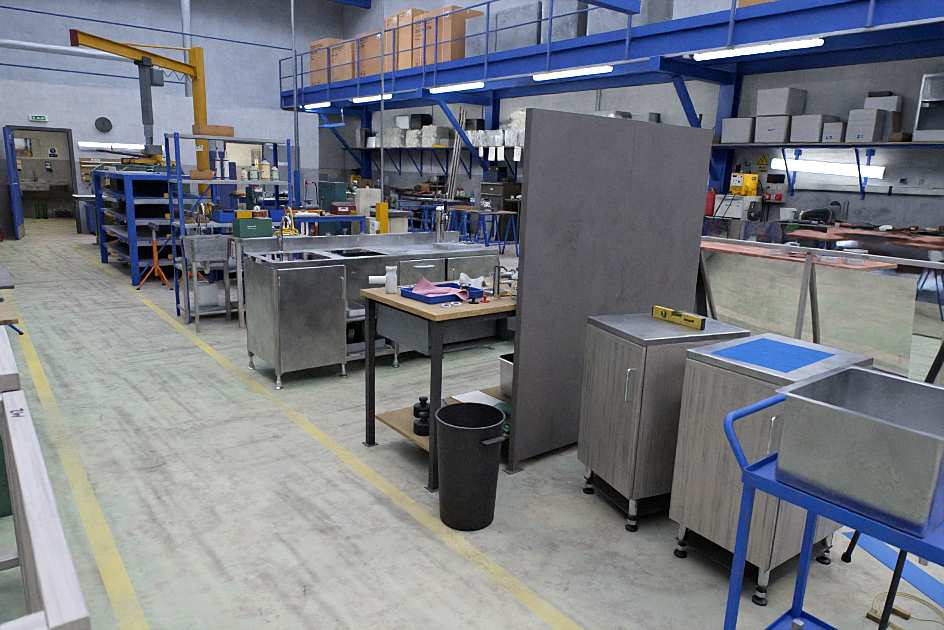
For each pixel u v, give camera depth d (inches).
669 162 145.74
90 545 103.17
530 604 92.85
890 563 105.99
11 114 475.91
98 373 185.27
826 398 71.18
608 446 114.91
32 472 41.17
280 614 88.94
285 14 748.04
